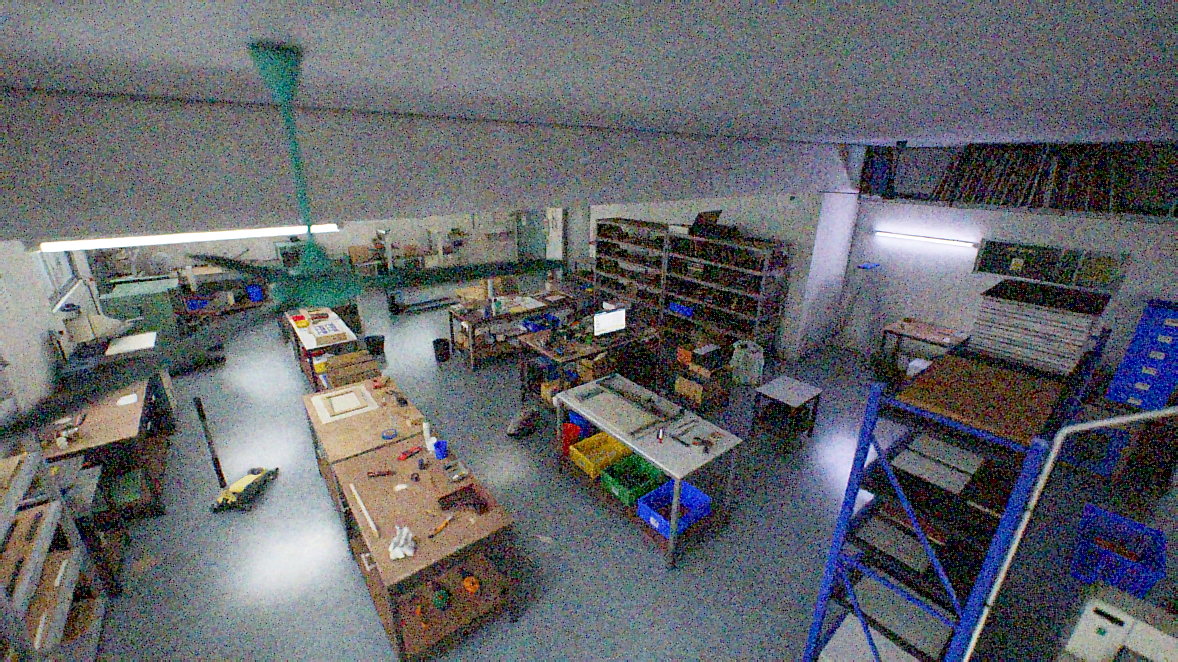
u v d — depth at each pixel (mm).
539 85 1462
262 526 3862
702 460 3408
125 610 3139
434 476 3200
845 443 5152
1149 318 4551
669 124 3055
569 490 4346
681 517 3619
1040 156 4996
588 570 3510
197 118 2091
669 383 5932
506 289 9492
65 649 2005
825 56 980
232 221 2270
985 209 5427
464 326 6577
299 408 5642
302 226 2558
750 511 4130
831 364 7146
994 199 5358
